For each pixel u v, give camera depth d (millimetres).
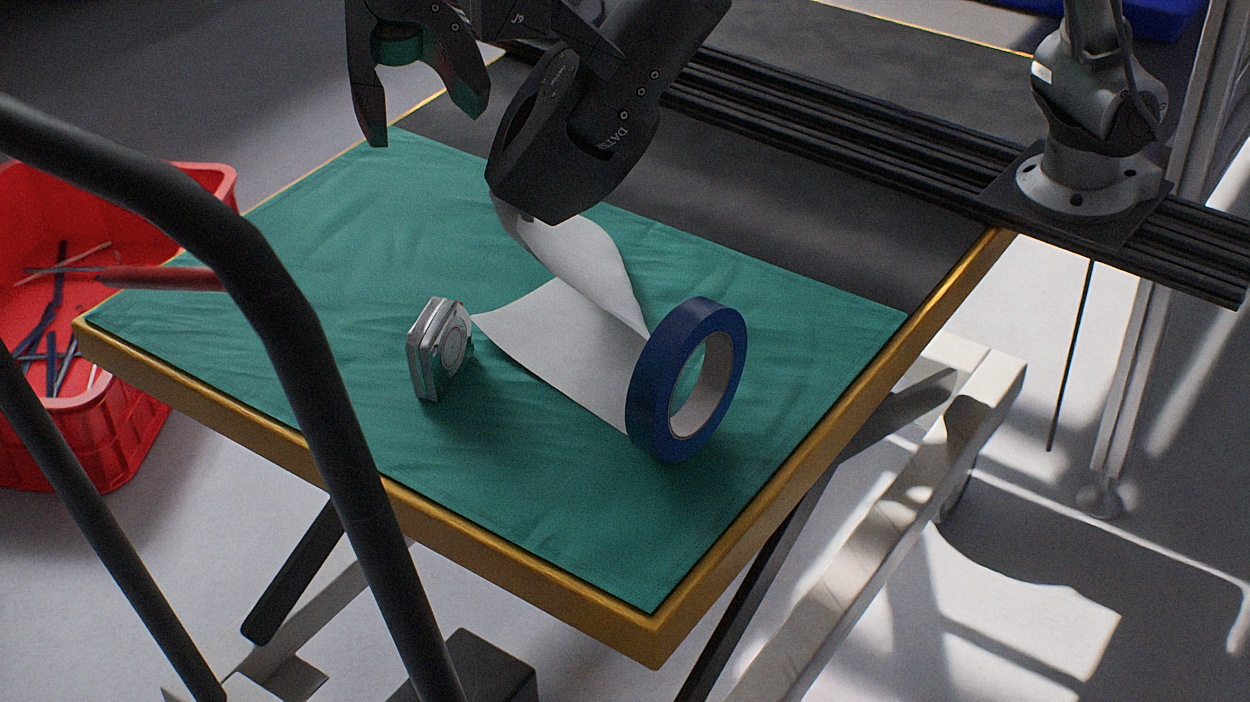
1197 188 1465
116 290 2226
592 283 1064
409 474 987
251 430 1053
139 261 2289
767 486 973
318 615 1443
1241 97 1642
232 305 1152
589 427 1021
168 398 1111
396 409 1042
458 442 1012
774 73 1409
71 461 1057
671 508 954
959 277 1166
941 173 1281
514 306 1136
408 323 1126
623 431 1015
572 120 959
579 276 1067
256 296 608
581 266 1097
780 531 1260
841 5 1855
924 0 1862
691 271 1173
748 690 1324
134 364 1115
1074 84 1120
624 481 976
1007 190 1214
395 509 985
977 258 1190
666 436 947
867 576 1433
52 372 2044
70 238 2335
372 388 1063
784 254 1191
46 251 2320
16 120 649
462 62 1041
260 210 1266
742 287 1154
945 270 1167
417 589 780
